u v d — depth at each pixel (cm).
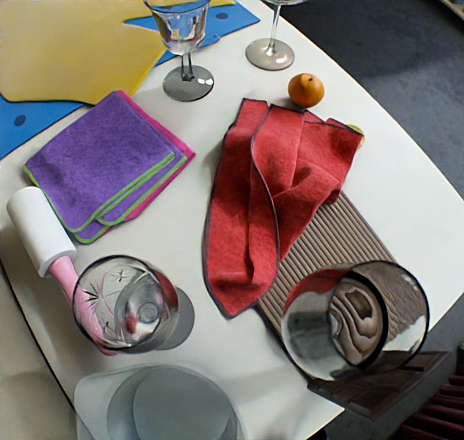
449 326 121.9
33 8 54.1
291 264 38.4
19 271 37.4
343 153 42.8
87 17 52.2
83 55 48.5
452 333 120.8
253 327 36.3
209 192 41.6
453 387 93.1
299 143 43.1
